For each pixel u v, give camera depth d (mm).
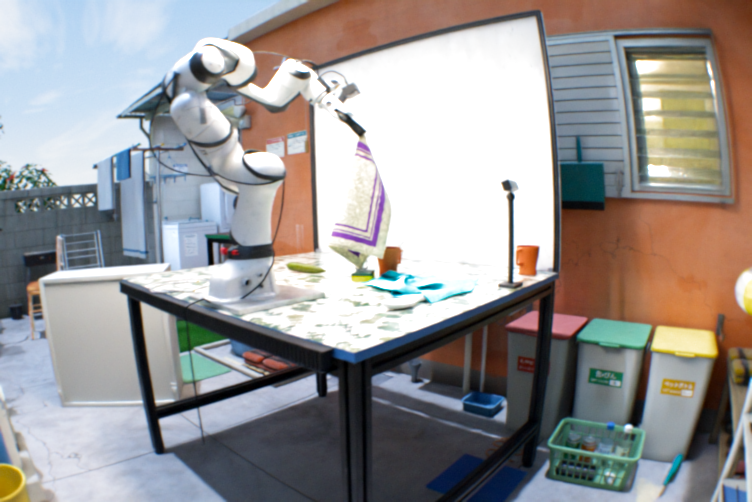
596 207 1849
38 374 2706
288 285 1507
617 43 1661
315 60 3063
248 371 2879
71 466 1636
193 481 1658
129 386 2345
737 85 1258
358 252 1582
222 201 5885
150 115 5566
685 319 1627
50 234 4742
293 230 3432
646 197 1678
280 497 1579
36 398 2303
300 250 3403
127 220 4855
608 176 1812
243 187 1188
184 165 6045
